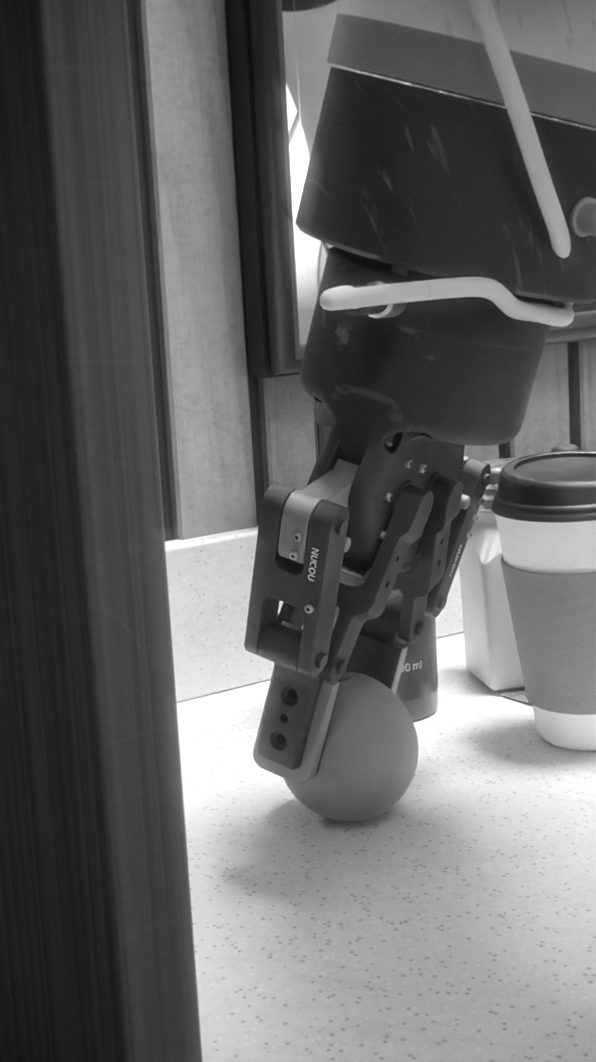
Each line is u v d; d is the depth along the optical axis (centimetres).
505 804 57.5
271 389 74.1
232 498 73.6
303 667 50.7
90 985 34.0
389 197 47.7
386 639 58.4
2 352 32.6
